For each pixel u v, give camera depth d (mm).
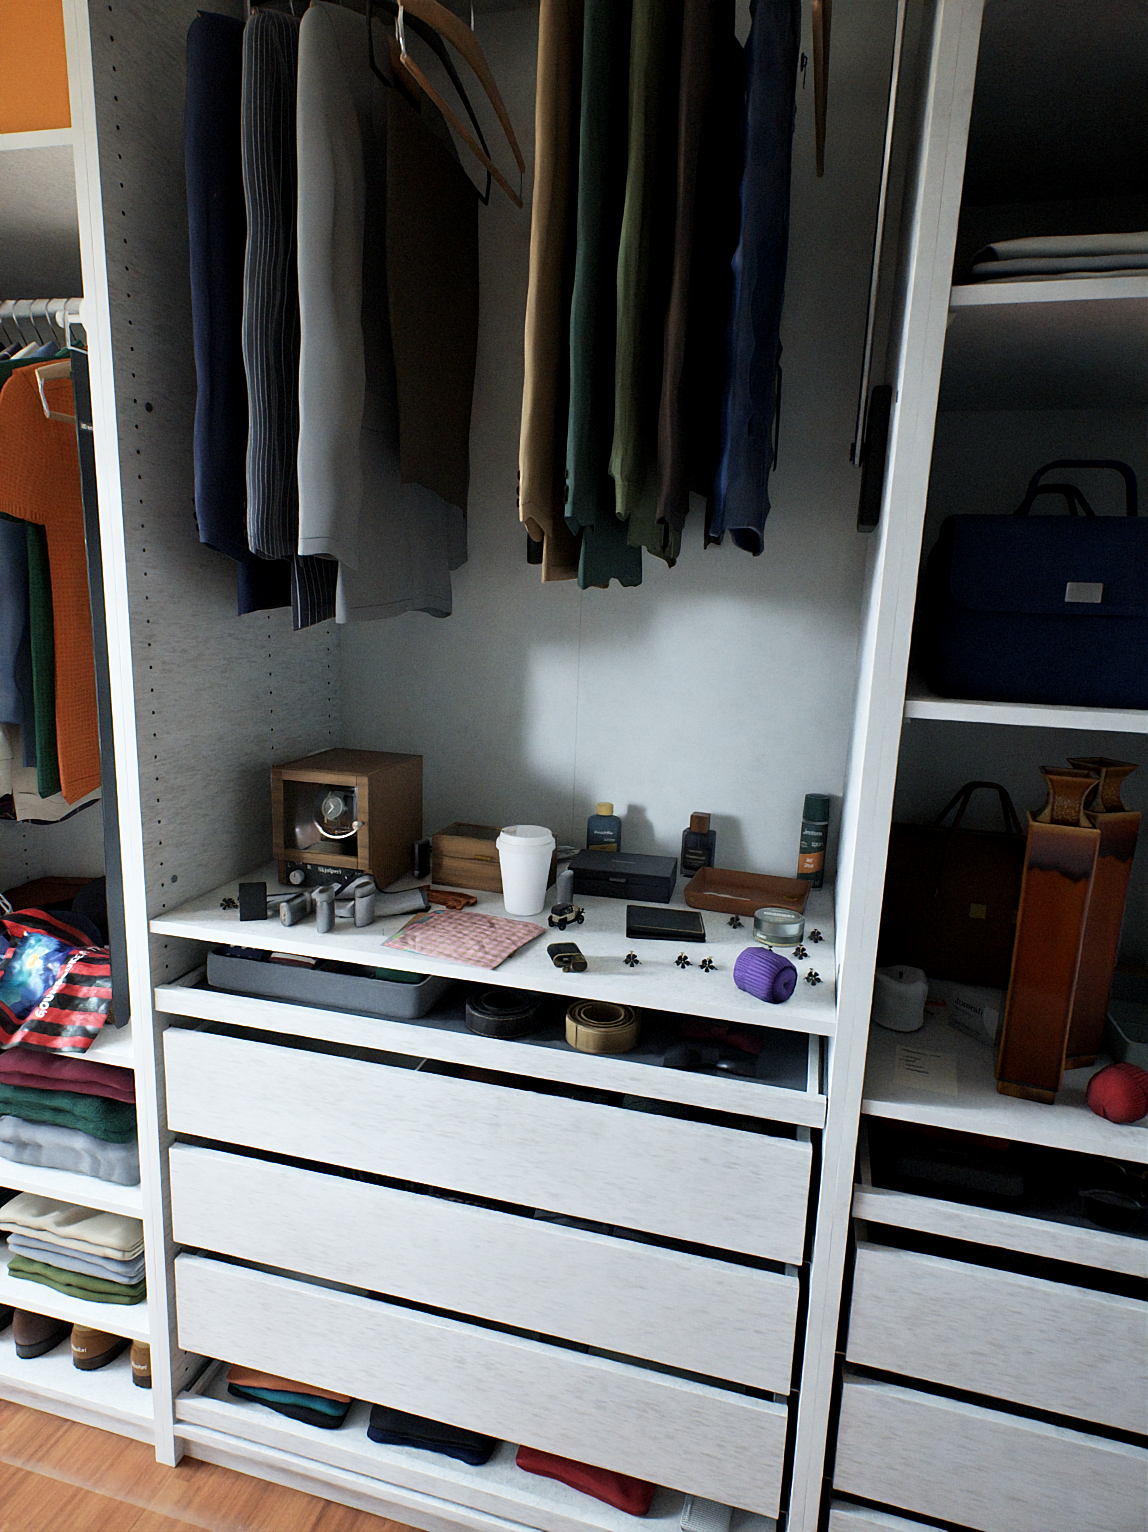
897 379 1049
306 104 1097
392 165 1173
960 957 1428
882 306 1438
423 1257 1312
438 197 1308
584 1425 1291
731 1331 1203
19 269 1632
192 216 1146
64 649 1420
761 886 1557
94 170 1137
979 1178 1121
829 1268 1146
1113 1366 1079
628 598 1625
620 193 1167
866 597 1346
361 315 1253
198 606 1377
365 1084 1285
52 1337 1630
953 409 1422
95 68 1118
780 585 1553
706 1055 1208
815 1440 1195
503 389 1616
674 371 1029
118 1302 1535
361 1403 1514
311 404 1147
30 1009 1479
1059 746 1486
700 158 1022
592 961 1242
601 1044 1236
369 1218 1325
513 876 1384
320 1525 1430
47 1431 1570
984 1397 1308
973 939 1417
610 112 1057
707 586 1585
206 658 1405
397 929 1330
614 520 1273
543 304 1066
